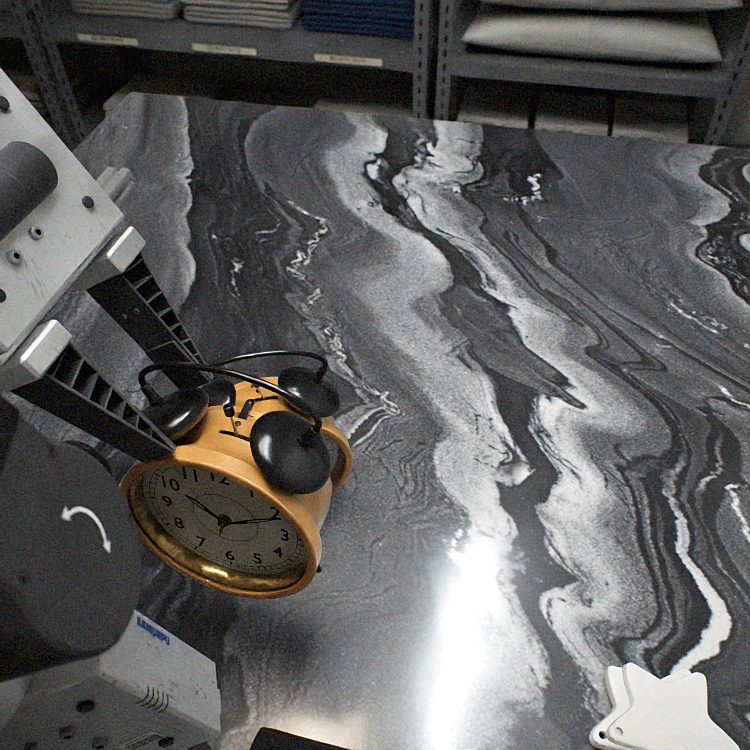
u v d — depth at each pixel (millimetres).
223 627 509
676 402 643
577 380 663
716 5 1741
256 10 2097
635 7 1794
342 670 487
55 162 331
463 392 655
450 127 985
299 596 523
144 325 374
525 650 494
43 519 180
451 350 692
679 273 765
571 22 1871
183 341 381
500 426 628
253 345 702
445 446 614
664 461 599
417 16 1893
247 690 479
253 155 944
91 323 728
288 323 722
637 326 710
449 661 489
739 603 514
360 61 2017
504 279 763
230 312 735
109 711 254
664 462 598
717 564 535
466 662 489
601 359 680
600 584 526
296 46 2040
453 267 778
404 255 794
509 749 451
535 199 863
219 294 755
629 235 812
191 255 801
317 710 469
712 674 480
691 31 1830
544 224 829
